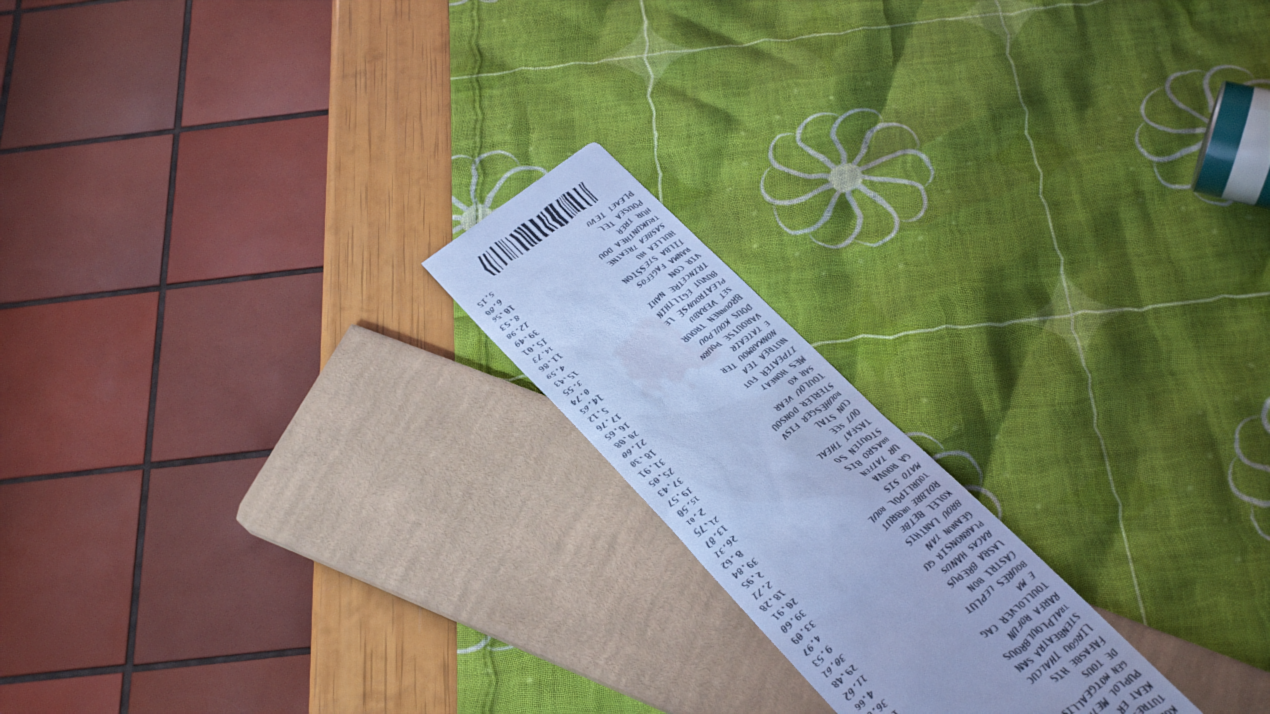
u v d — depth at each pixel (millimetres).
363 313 488
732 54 522
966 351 460
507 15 540
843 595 424
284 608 1420
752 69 518
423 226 502
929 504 435
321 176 1649
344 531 449
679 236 489
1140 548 427
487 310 482
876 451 446
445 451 457
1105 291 465
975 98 504
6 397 1556
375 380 471
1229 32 506
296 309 1572
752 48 522
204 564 1448
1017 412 449
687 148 505
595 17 535
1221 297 461
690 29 529
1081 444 443
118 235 1638
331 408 469
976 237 478
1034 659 410
